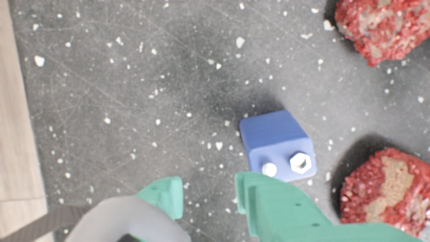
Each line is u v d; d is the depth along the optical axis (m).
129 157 0.220
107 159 0.220
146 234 0.066
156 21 0.202
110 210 0.059
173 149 0.220
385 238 0.056
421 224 0.214
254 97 0.214
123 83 0.210
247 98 0.214
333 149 0.222
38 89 0.209
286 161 0.175
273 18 0.203
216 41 0.206
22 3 0.198
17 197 1.209
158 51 0.206
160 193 0.107
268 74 0.211
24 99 1.133
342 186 0.221
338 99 0.215
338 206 0.231
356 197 0.212
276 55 0.208
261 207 0.097
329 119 0.218
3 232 1.237
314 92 0.214
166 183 0.114
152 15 0.201
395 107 0.217
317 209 0.093
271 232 0.084
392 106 0.217
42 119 0.213
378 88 0.214
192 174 0.224
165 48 0.206
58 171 0.221
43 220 0.068
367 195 0.209
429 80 0.214
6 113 1.142
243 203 0.120
